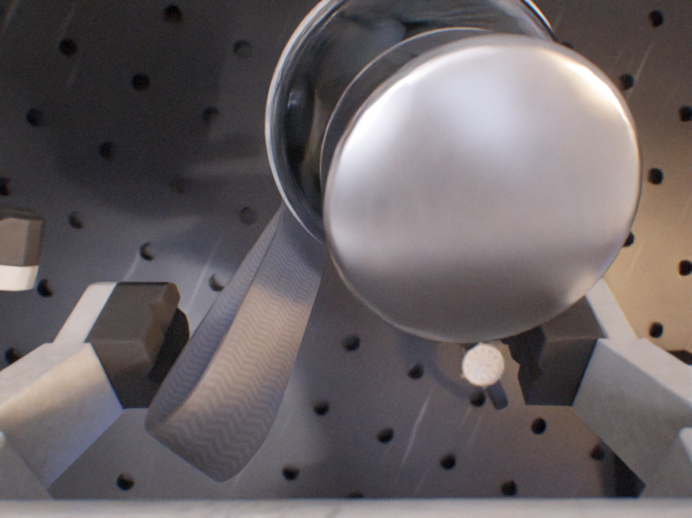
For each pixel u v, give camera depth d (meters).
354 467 0.377
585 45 0.378
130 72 0.352
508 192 0.073
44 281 0.361
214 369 0.081
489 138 0.069
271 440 0.371
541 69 0.066
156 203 0.357
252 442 0.083
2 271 0.101
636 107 0.383
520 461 0.388
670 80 0.384
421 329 0.082
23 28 0.345
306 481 0.375
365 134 0.068
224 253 0.363
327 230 0.074
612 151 0.071
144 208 0.357
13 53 0.345
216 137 0.359
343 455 0.376
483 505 0.054
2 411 0.074
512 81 0.066
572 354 0.085
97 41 0.349
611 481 0.394
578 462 0.391
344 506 0.054
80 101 0.350
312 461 0.374
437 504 0.054
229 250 0.363
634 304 0.389
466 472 0.384
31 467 0.081
